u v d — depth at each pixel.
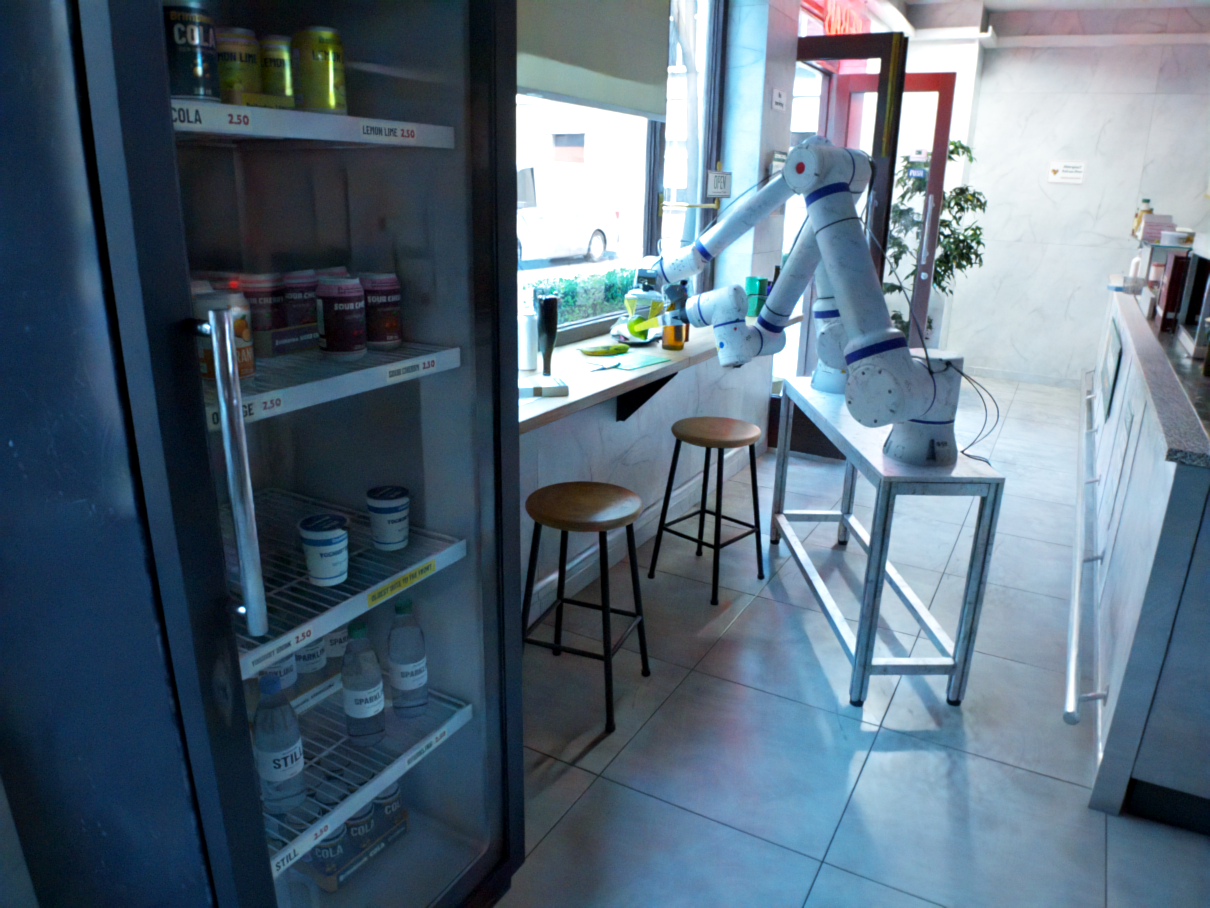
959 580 3.107
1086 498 4.002
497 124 1.151
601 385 2.361
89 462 0.873
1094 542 3.428
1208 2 5.249
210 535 0.859
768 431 4.638
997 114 6.178
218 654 0.893
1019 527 3.625
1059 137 6.017
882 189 4.005
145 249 0.744
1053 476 4.316
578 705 2.302
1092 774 2.044
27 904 1.370
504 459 1.310
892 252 5.851
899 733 2.205
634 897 1.667
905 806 1.934
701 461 3.804
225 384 0.780
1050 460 4.584
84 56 0.722
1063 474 4.352
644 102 3.106
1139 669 1.792
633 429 3.133
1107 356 4.532
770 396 4.537
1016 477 4.286
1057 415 5.570
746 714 2.279
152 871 1.076
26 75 0.756
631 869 1.739
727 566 3.185
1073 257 6.180
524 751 2.105
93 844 1.157
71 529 0.933
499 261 1.211
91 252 0.773
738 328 2.461
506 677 1.427
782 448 3.263
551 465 2.661
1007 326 6.537
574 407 2.191
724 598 2.933
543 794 1.954
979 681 2.450
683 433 2.826
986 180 6.337
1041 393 6.206
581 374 2.494
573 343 2.989
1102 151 5.904
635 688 2.388
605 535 2.096
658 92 3.187
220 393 0.783
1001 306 6.521
